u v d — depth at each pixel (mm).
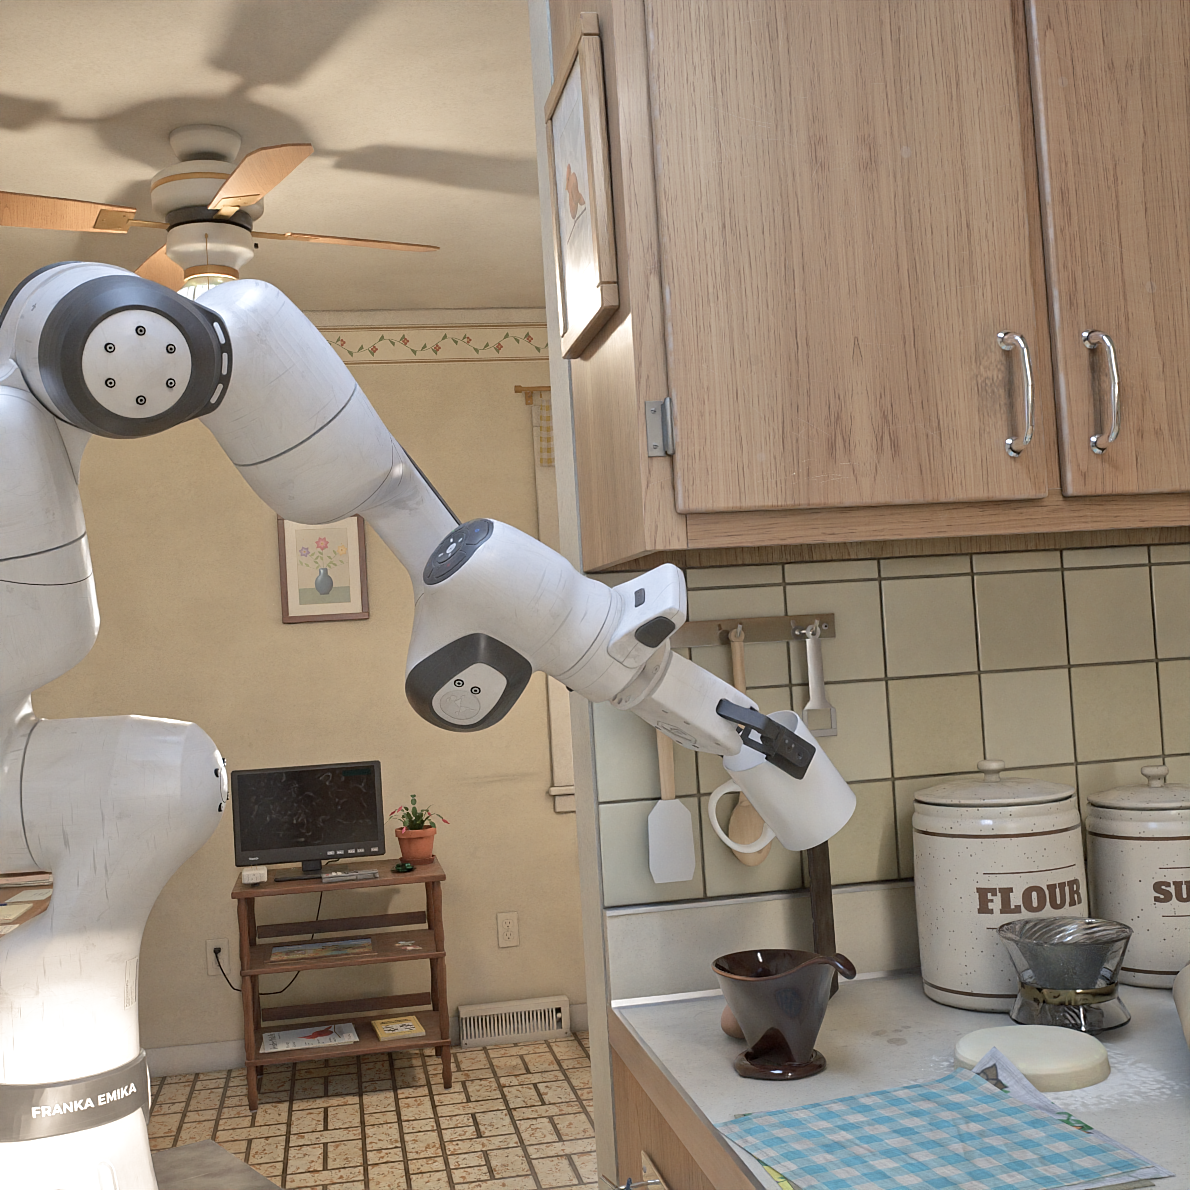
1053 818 1355
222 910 4484
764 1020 1198
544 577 1098
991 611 1565
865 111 1230
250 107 2869
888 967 1513
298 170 3259
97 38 2507
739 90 1210
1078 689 1579
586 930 1572
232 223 2964
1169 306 1276
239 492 4556
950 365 1233
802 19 1224
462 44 2632
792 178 1215
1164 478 1266
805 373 1208
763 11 1217
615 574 1489
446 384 4695
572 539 1529
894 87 1236
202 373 900
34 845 966
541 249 4038
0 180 3195
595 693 1144
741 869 1498
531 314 4741
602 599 1127
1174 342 1275
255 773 4214
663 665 1149
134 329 862
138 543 4490
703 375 1192
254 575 4552
